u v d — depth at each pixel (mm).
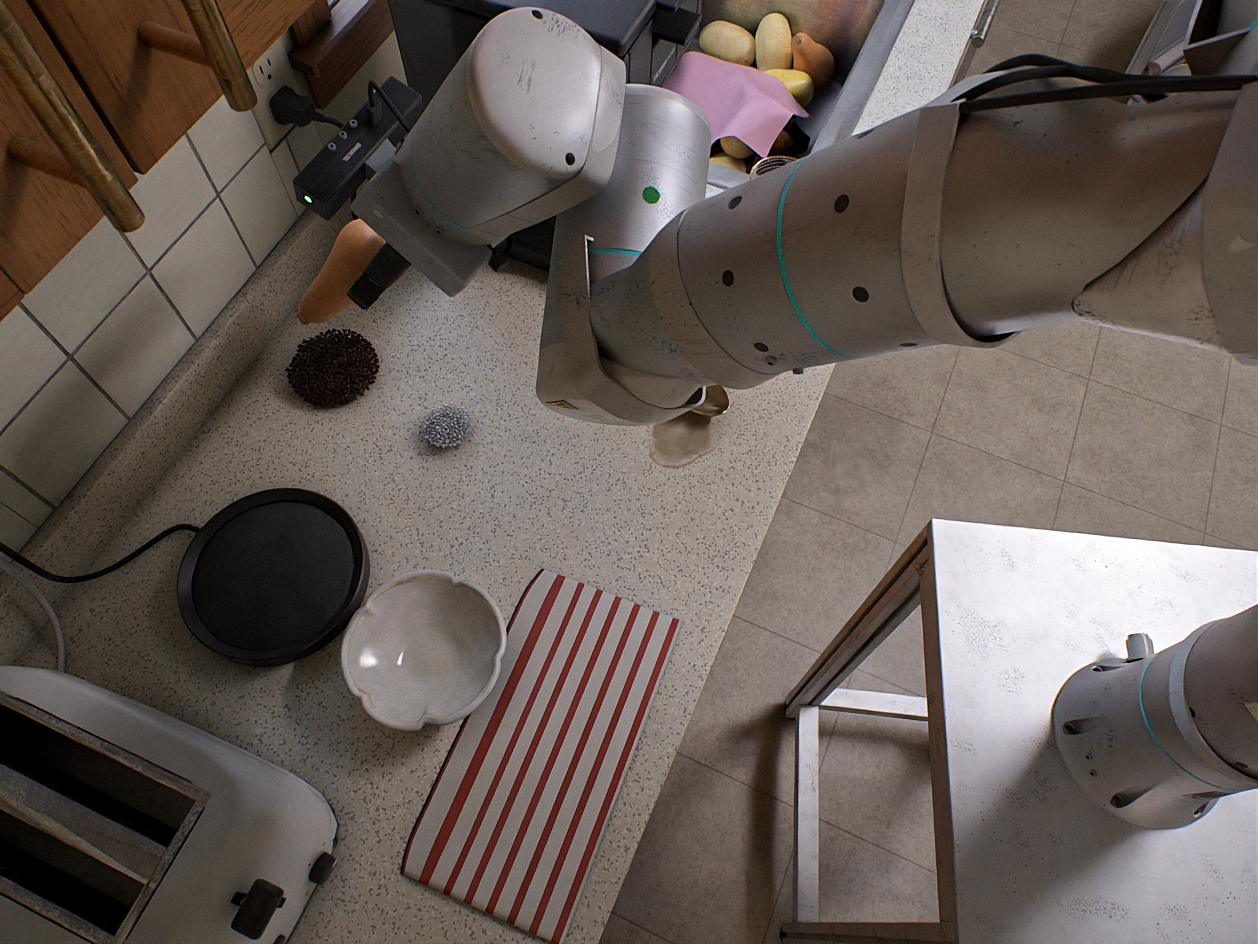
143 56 347
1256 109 254
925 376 2057
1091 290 313
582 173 502
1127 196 290
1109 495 1912
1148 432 1987
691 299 446
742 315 426
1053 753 822
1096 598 895
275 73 854
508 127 476
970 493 1913
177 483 901
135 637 824
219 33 323
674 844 1579
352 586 830
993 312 345
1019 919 757
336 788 761
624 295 488
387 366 969
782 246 393
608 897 722
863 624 1168
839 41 1388
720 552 866
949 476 1933
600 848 739
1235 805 801
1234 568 910
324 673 808
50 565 807
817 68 1370
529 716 788
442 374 965
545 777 764
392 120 657
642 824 748
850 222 363
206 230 849
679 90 1339
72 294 734
